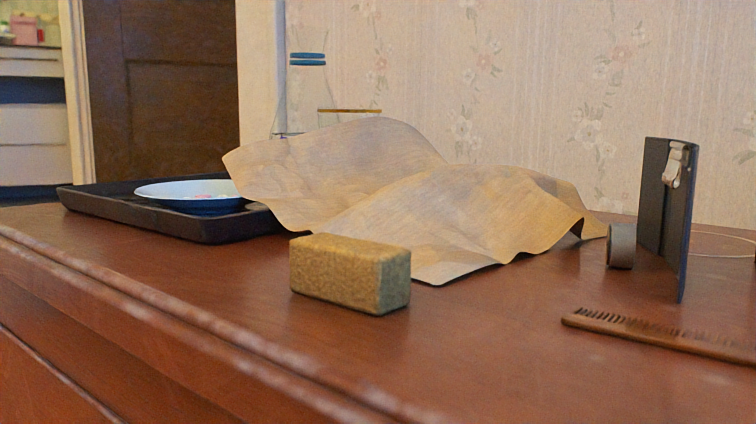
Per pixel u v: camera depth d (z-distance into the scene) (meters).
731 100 0.578
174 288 0.321
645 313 0.289
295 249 0.308
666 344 0.245
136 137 1.777
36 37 5.440
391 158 0.590
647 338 0.250
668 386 0.212
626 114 0.647
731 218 0.591
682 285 0.310
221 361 0.253
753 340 0.256
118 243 0.426
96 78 1.692
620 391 0.208
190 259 0.383
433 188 0.436
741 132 0.576
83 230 0.469
